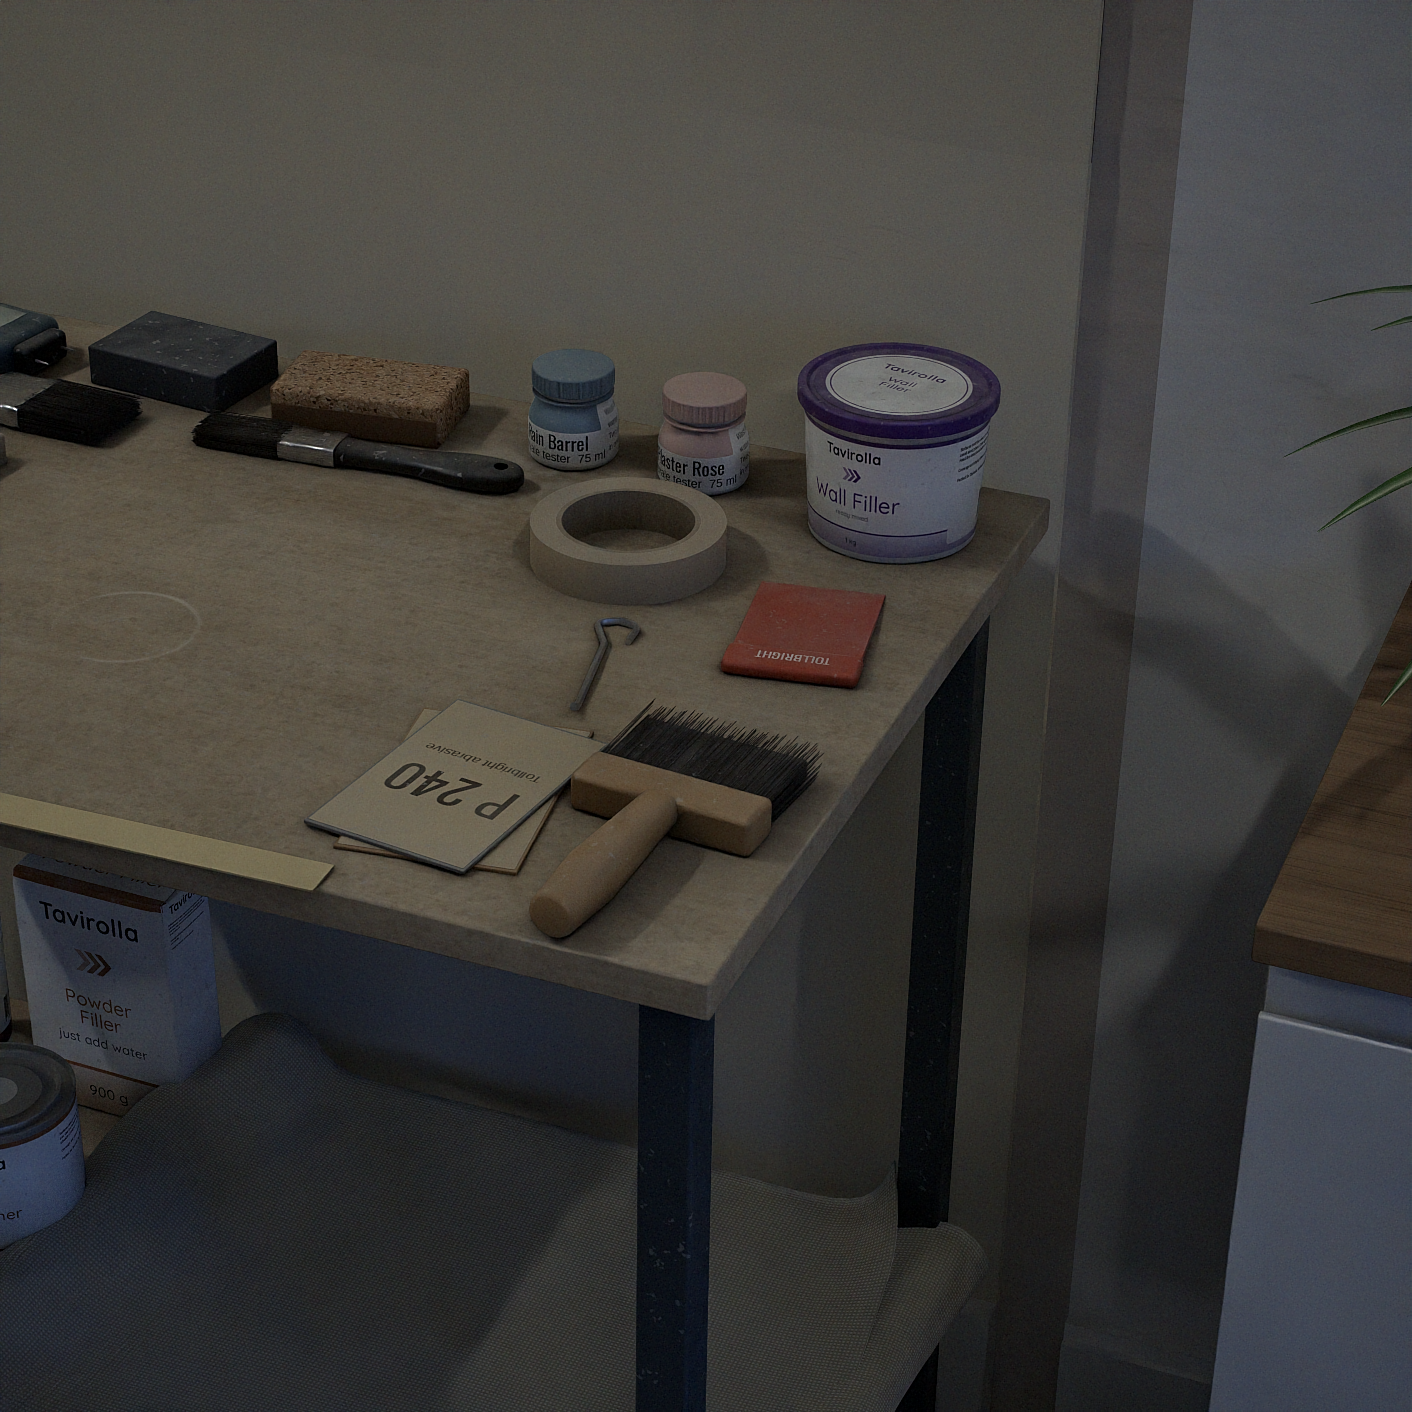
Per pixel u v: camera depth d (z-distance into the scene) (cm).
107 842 155.2
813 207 190.3
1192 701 196.9
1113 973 208.5
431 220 200.7
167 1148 216.3
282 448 192.6
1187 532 191.7
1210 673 195.6
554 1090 230.6
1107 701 199.2
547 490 190.2
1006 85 182.1
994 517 188.1
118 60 204.0
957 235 187.6
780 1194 217.5
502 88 194.5
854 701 168.8
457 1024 231.2
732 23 186.8
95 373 201.9
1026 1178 219.0
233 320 210.0
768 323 195.0
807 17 184.8
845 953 215.0
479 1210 215.8
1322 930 152.5
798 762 159.3
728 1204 216.3
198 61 201.8
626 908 151.3
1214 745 197.8
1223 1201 213.6
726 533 181.4
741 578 180.8
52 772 161.2
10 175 211.4
